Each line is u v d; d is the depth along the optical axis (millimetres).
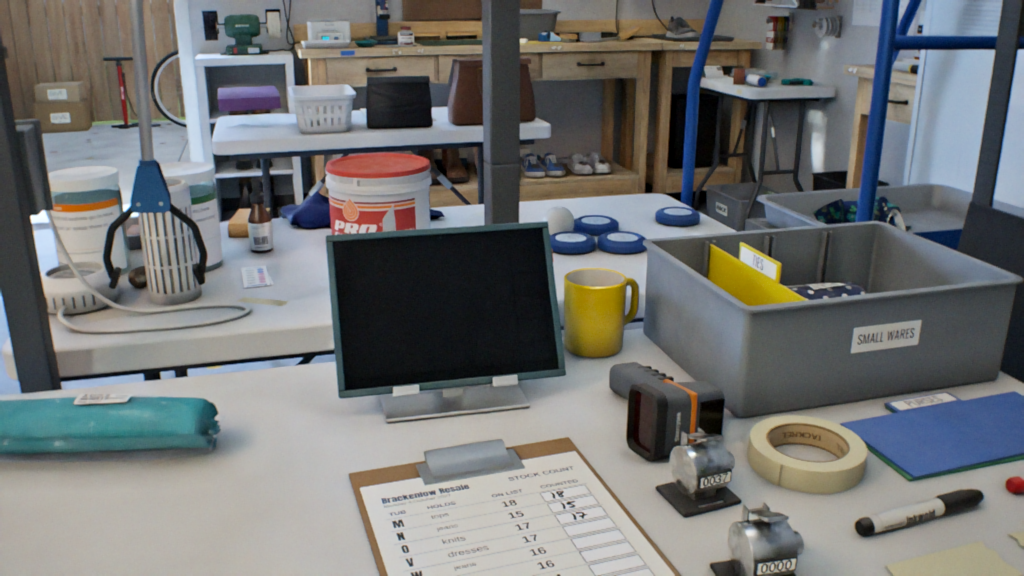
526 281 1006
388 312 970
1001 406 962
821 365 958
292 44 4354
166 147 6691
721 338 969
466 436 918
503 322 994
